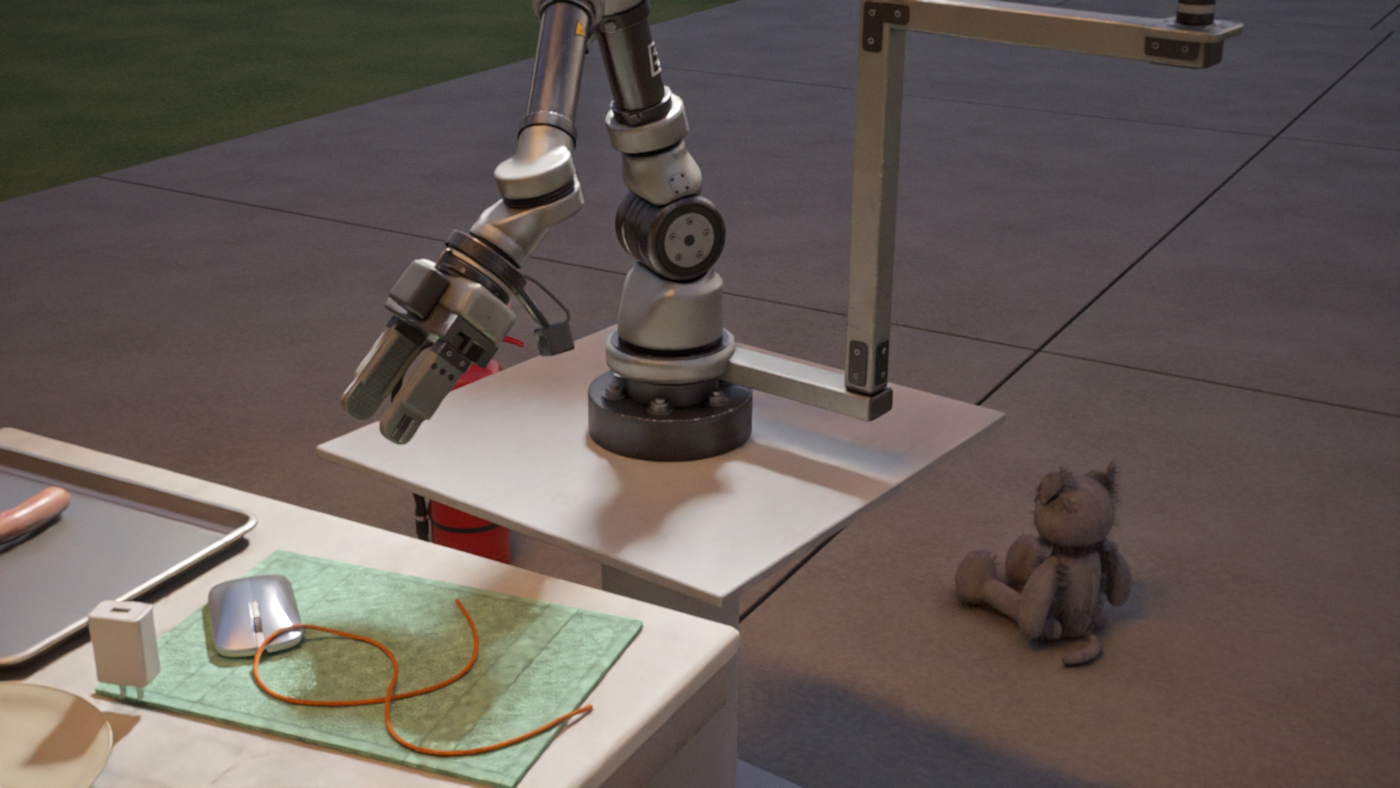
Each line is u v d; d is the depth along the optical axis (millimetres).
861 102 1485
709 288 1636
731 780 1854
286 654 1208
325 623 1249
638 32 1521
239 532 1360
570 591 1306
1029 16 1359
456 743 1103
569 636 1233
